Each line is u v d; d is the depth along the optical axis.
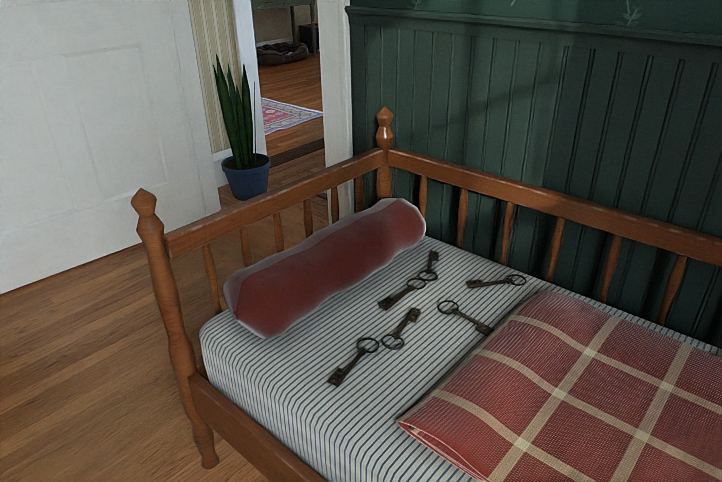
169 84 2.184
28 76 1.823
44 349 1.739
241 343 1.062
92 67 1.960
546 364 0.948
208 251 1.110
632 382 0.913
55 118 1.927
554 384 0.913
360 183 1.427
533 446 0.801
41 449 1.380
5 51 1.741
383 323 1.108
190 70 2.279
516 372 0.922
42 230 2.037
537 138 1.208
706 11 0.898
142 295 2.010
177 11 2.134
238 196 2.749
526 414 0.855
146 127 2.190
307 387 0.951
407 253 1.359
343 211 1.765
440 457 0.812
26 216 1.984
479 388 0.890
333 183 1.333
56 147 1.969
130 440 1.406
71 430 1.437
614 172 1.117
